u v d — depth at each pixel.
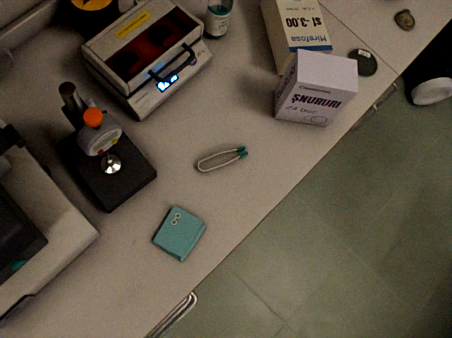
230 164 0.706
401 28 0.854
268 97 0.754
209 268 0.650
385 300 1.586
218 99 0.739
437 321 1.589
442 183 1.778
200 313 1.479
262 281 1.544
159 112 0.716
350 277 1.594
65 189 0.654
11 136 0.466
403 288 1.610
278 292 1.540
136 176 0.647
